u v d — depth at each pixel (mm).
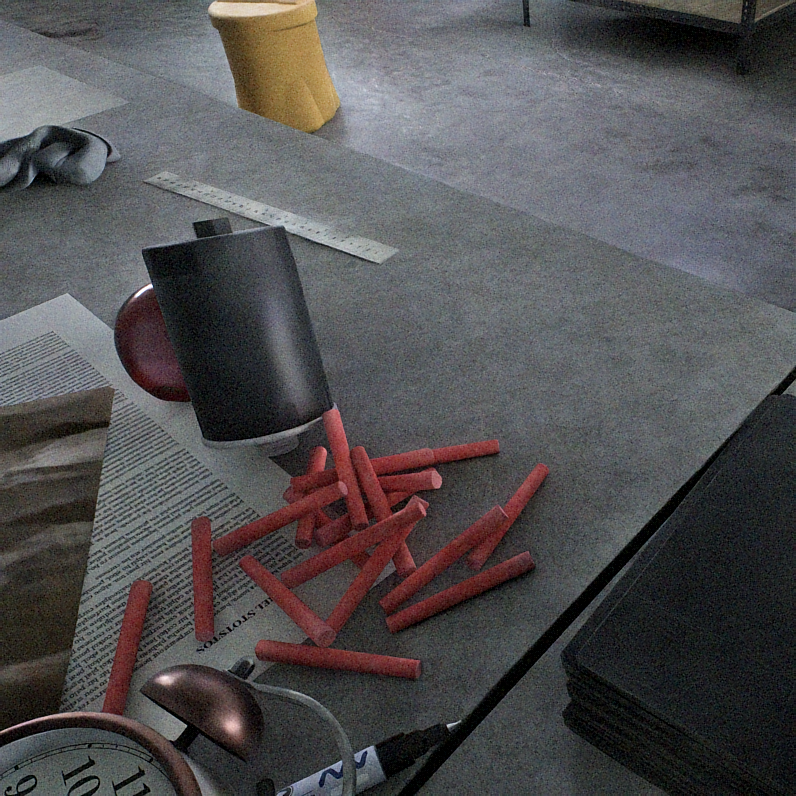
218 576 420
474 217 709
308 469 455
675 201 2457
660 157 2696
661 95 3119
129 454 489
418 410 516
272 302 431
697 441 491
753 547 349
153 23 3940
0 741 275
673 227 2336
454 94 3160
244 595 410
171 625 398
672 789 324
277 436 444
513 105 3064
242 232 417
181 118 892
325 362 556
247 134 856
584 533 438
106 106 921
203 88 3253
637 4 3392
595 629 323
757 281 2113
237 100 2845
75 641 392
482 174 2619
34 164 751
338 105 3047
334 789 323
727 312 594
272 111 2827
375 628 395
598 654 310
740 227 2330
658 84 3209
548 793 334
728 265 2175
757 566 342
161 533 442
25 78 996
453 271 642
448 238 682
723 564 343
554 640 405
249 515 451
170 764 269
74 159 752
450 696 367
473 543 417
